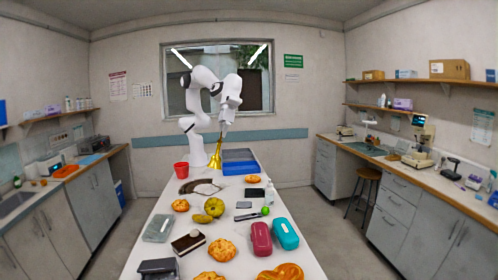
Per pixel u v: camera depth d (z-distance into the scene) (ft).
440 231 2.549
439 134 4.029
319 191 9.169
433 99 4.103
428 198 3.019
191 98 4.332
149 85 7.640
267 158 9.320
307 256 1.887
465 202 2.083
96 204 5.161
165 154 8.567
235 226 2.499
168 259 1.683
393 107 5.971
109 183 6.209
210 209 2.621
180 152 8.648
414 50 4.413
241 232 2.373
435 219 2.745
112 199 6.271
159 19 6.880
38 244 2.291
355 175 7.621
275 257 1.918
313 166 9.808
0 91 2.150
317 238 5.972
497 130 1.994
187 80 3.869
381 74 6.001
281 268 1.579
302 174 9.834
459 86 3.051
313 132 9.308
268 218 2.660
